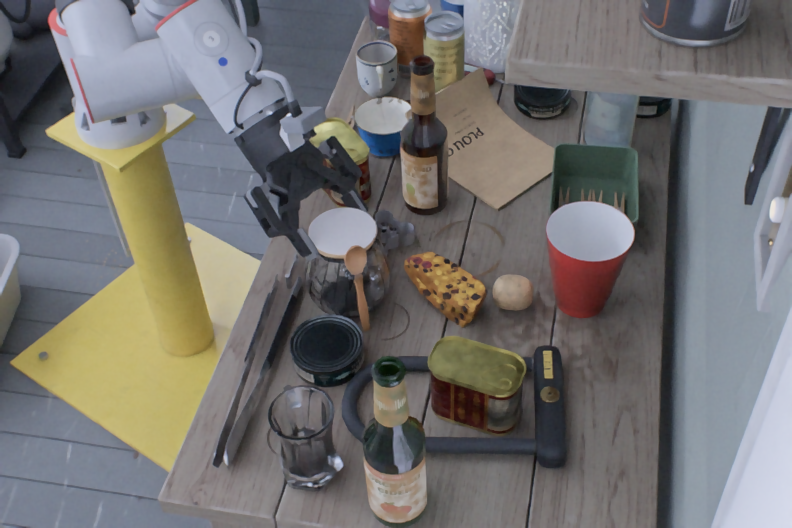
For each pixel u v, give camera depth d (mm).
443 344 1073
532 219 1320
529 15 646
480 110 1441
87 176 2572
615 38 624
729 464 760
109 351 2148
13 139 2589
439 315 1207
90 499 1913
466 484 1044
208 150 2632
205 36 1082
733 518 511
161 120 1726
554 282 1174
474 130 1430
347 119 1465
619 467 1053
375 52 1514
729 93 600
